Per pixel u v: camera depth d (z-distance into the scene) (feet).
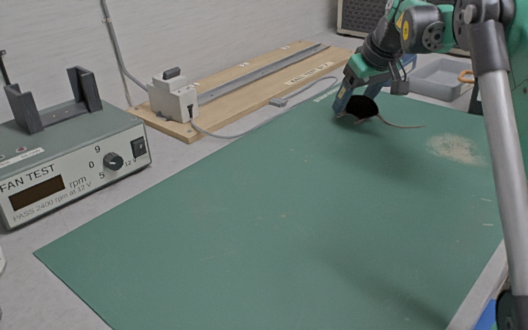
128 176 2.044
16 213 1.700
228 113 2.473
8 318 1.384
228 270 1.503
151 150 2.239
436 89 2.576
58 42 2.238
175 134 2.318
